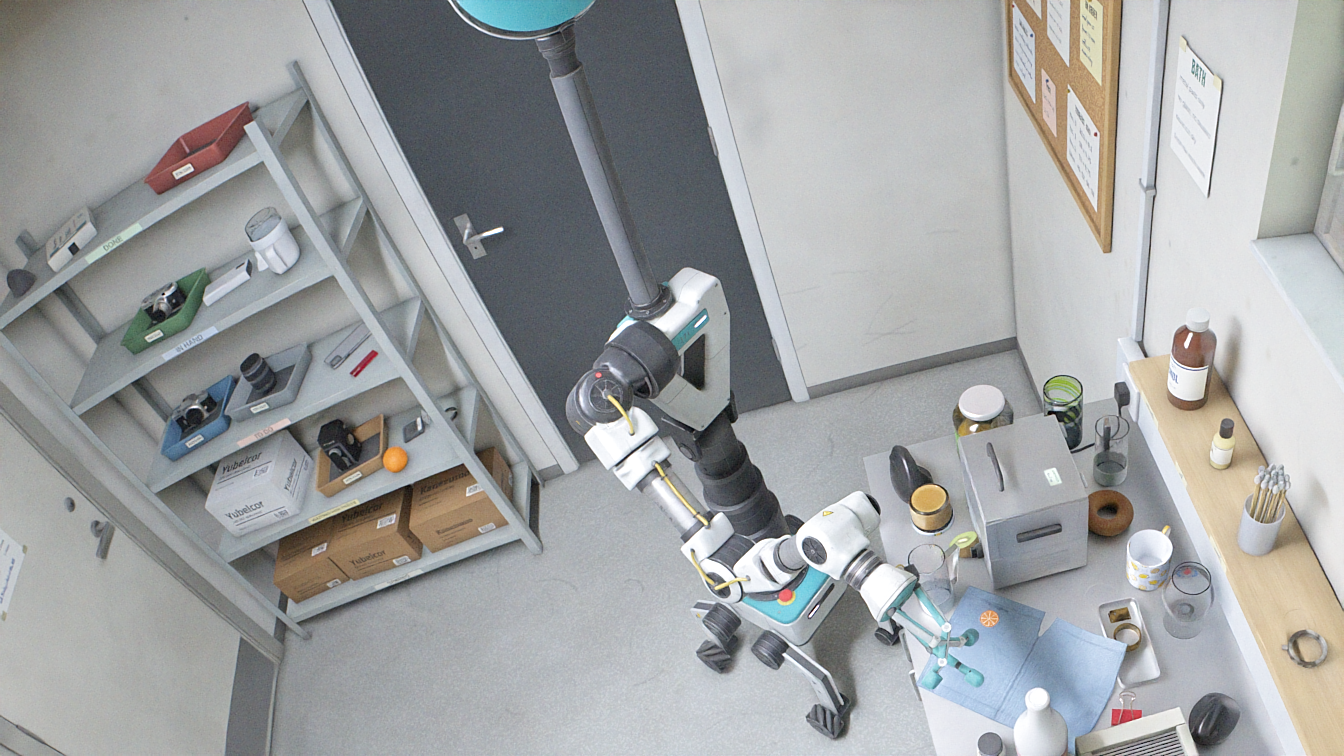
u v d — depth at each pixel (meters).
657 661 2.583
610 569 2.722
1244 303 1.266
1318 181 1.099
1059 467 1.584
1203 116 1.174
